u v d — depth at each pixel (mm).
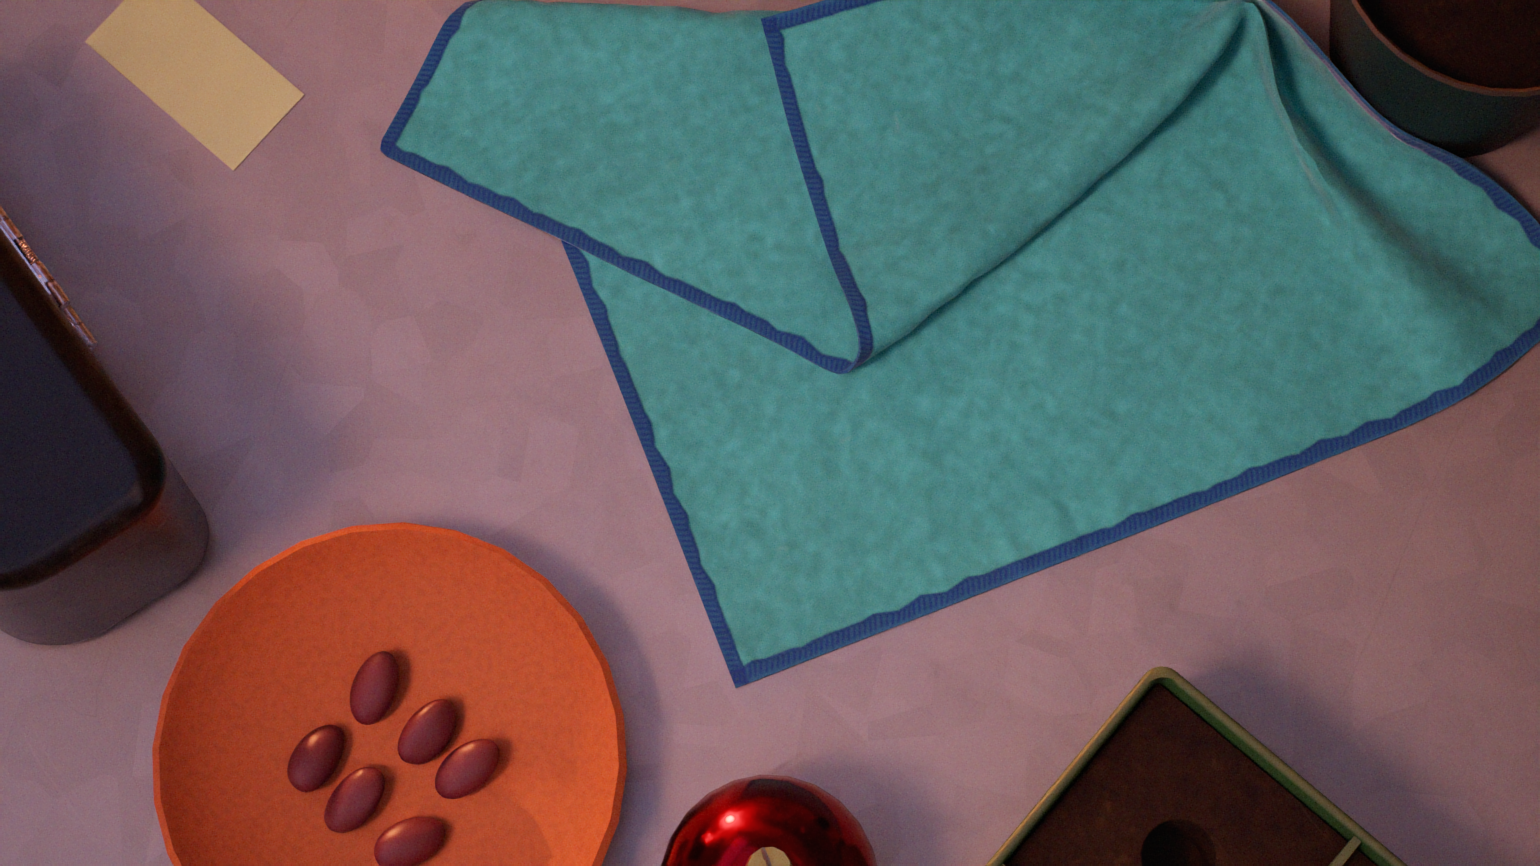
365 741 907
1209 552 924
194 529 900
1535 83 893
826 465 930
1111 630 919
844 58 954
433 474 932
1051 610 920
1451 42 892
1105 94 947
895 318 929
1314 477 930
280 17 968
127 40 966
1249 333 939
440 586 916
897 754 910
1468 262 944
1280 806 861
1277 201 949
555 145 954
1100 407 934
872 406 934
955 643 918
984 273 940
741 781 869
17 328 860
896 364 938
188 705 900
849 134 953
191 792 897
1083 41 957
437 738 900
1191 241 946
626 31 958
